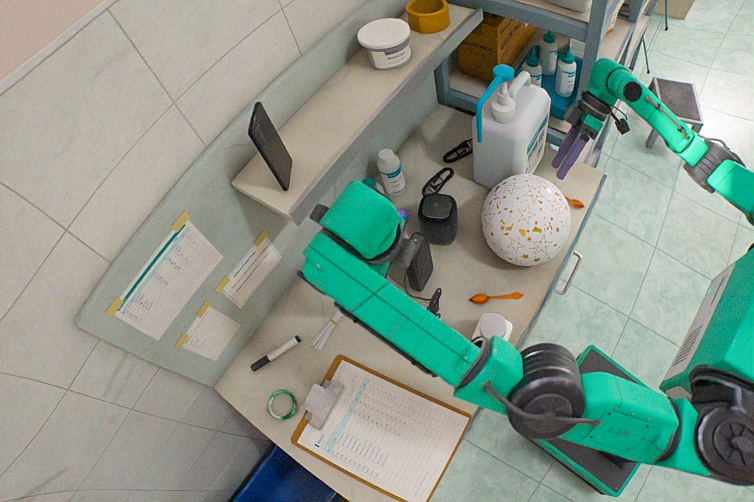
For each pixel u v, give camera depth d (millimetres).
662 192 1856
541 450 1502
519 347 878
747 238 1644
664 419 398
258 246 884
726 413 391
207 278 800
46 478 641
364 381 912
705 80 2115
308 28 713
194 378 898
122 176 560
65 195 488
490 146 908
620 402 408
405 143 1181
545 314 1742
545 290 920
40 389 564
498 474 1499
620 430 415
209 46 570
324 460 851
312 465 854
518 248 843
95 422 701
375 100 752
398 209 1050
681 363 537
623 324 1639
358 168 1056
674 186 1854
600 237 1834
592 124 714
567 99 1092
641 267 1724
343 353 954
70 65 410
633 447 418
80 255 551
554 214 811
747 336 405
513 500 1436
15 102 381
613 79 635
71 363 606
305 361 963
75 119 450
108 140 510
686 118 1738
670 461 400
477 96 1160
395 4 837
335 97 777
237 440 1232
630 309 1658
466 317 933
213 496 1266
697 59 2202
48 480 647
